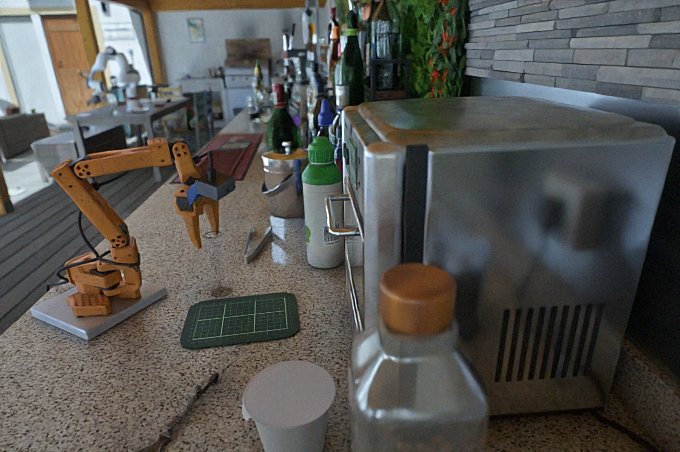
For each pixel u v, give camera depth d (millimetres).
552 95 646
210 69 8685
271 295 762
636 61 457
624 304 432
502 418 482
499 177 372
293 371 477
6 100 8631
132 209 4065
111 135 5783
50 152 4874
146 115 4603
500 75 771
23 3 8033
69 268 717
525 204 383
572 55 563
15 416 524
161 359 615
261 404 434
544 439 473
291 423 410
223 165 1623
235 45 8528
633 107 485
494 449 463
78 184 627
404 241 391
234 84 8222
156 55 8320
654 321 471
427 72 1175
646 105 467
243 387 559
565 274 414
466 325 428
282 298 752
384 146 359
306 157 1082
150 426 505
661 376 459
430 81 1133
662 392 450
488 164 367
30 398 552
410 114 436
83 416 521
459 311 421
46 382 578
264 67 8202
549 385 465
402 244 395
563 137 369
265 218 1124
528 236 395
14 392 562
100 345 649
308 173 793
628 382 500
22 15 8233
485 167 368
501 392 464
